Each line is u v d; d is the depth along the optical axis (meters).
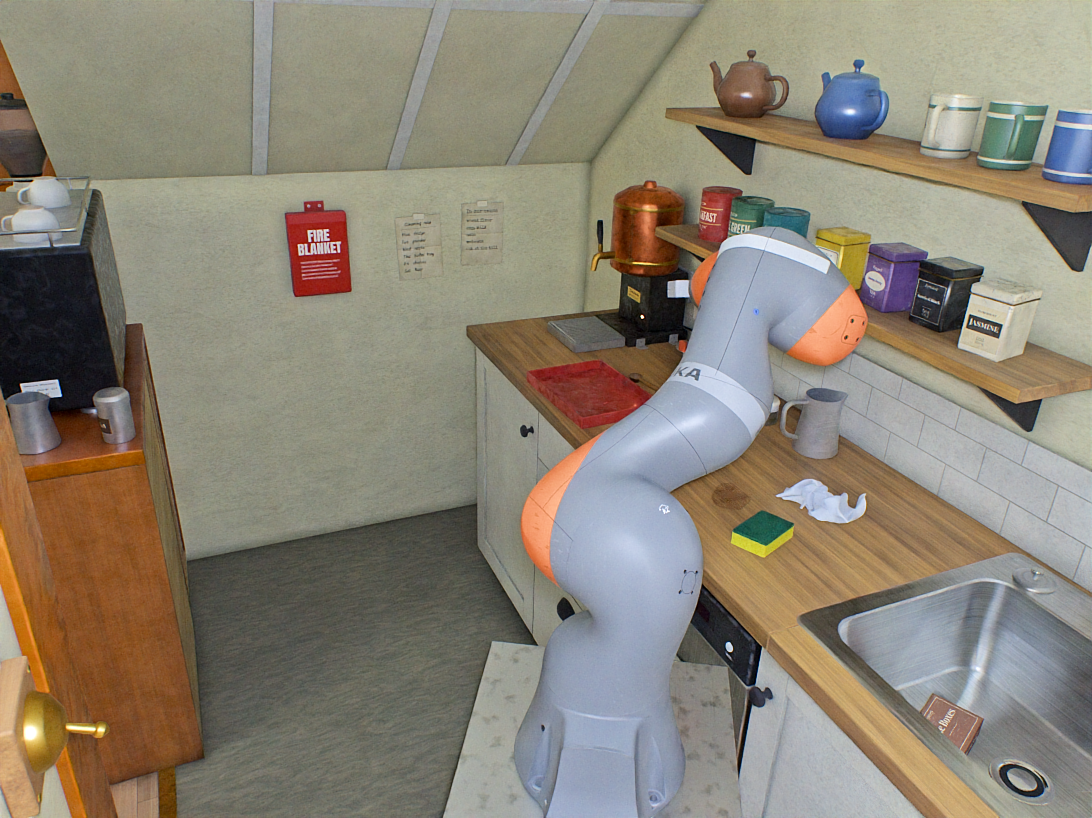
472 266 2.901
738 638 1.438
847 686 1.217
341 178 2.606
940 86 1.577
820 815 1.326
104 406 1.757
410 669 2.481
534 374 2.169
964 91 1.532
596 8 2.105
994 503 1.590
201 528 2.895
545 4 2.048
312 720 2.295
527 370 2.238
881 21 1.681
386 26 1.999
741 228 1.924
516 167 2.819
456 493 3.262
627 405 2.045
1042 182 1.238
